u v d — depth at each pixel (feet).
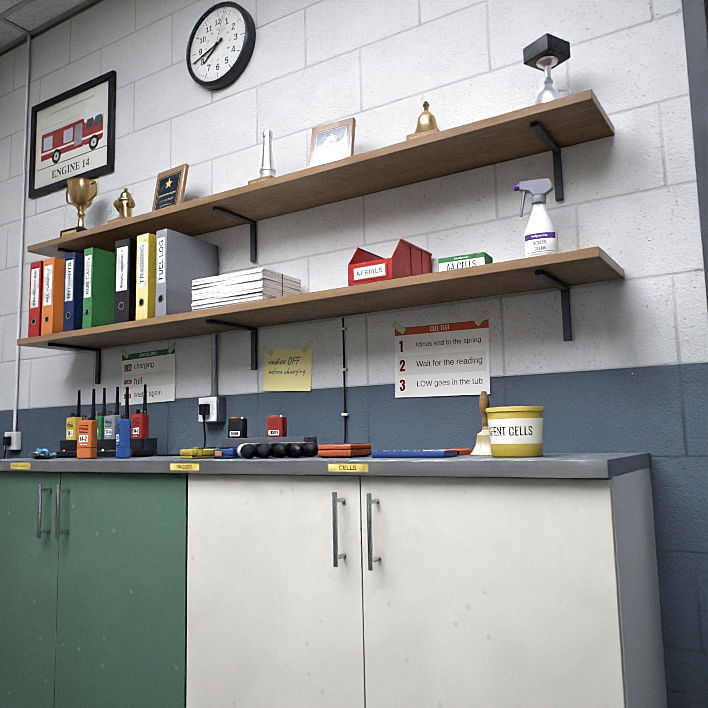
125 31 9.626
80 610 6.890
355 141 7.344
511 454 4.926
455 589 4.796
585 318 5.885
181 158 8.777
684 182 5.569
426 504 4.972
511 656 4.546
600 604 4.280
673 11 5.729
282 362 7.597
